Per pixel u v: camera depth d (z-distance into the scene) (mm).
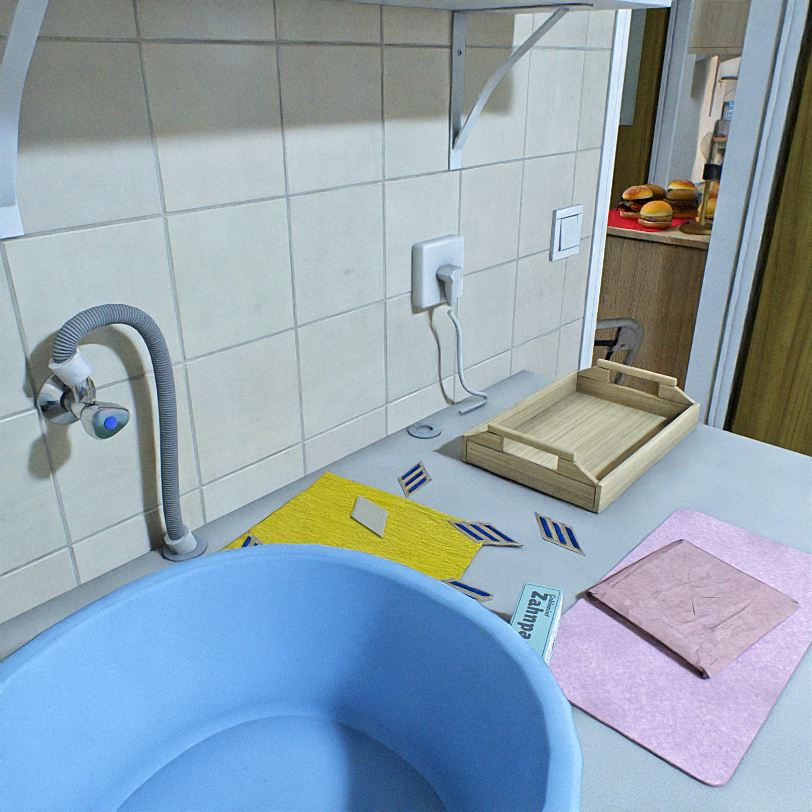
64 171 631
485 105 1011
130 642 542
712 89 6672
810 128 1820
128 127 660
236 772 550
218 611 581
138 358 733
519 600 661
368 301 951
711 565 760
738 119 1936
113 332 705
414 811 521
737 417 2173
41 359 662
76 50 610
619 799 534
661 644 668
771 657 657
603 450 1001
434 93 931
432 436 1046
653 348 2419
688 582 735
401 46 871
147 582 552
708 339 2172
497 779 483
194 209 733
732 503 892
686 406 1066
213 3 685
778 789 541
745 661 653
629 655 659
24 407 663
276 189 796
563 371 1394
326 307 900
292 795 533
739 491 917
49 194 627
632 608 698
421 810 522
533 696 458
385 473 957
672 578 739
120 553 782
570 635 682
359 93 843
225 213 758
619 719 595
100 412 628
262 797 531
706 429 1071
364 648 583
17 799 461
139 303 717
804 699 618
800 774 553
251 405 857
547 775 406
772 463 980
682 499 900
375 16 828
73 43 607
